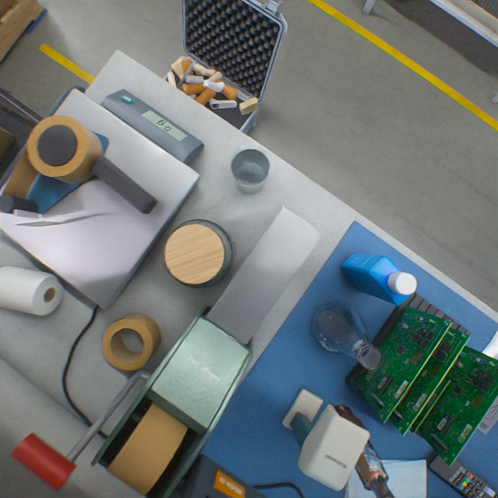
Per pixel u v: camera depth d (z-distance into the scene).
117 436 0.473
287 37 1.493
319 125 1.473
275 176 0.555
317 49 1.489
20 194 0.464
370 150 1.467
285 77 1.484
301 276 0.547
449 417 0.438
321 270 0.545
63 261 0.479
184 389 0.387
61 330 0.544
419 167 1.463
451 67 1.484
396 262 0.546
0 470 0.377
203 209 0.553
